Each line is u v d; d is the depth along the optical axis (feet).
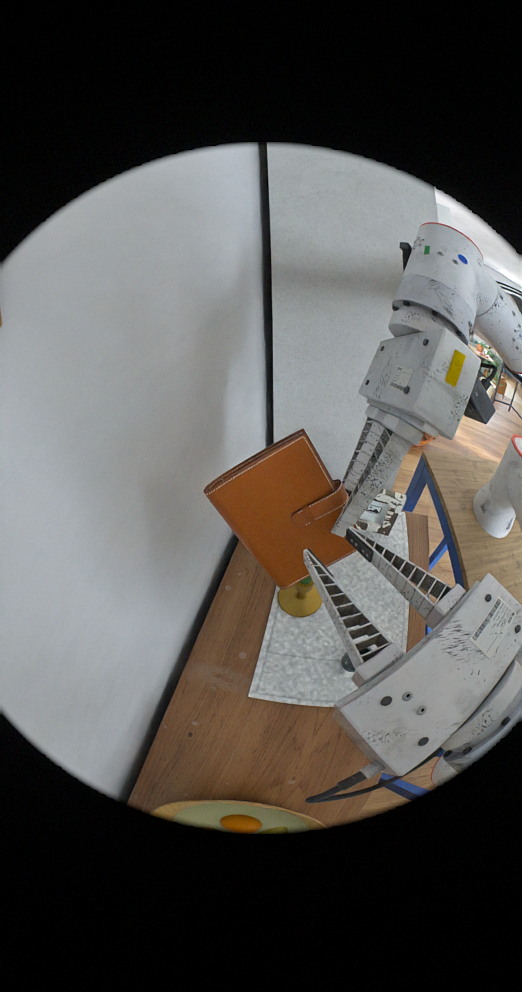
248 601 1.584
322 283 1.273
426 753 0.192
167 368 0.856
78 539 0.620
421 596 0.521
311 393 1.861
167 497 1.059
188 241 0.643
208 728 1.018
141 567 0.948
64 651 0.528
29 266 0.196
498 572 1.385
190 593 1.428
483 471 2.088
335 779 0.712
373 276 1.129
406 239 0.834
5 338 0.250
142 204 0.344
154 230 0.471
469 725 0.192
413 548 1.766
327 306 1.380
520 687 0.173
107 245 0.364
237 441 1.683
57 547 0.541
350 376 1.677
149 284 0.600
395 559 0.639
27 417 0.391
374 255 1.015
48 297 0.306
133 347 0.662
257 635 1.437
